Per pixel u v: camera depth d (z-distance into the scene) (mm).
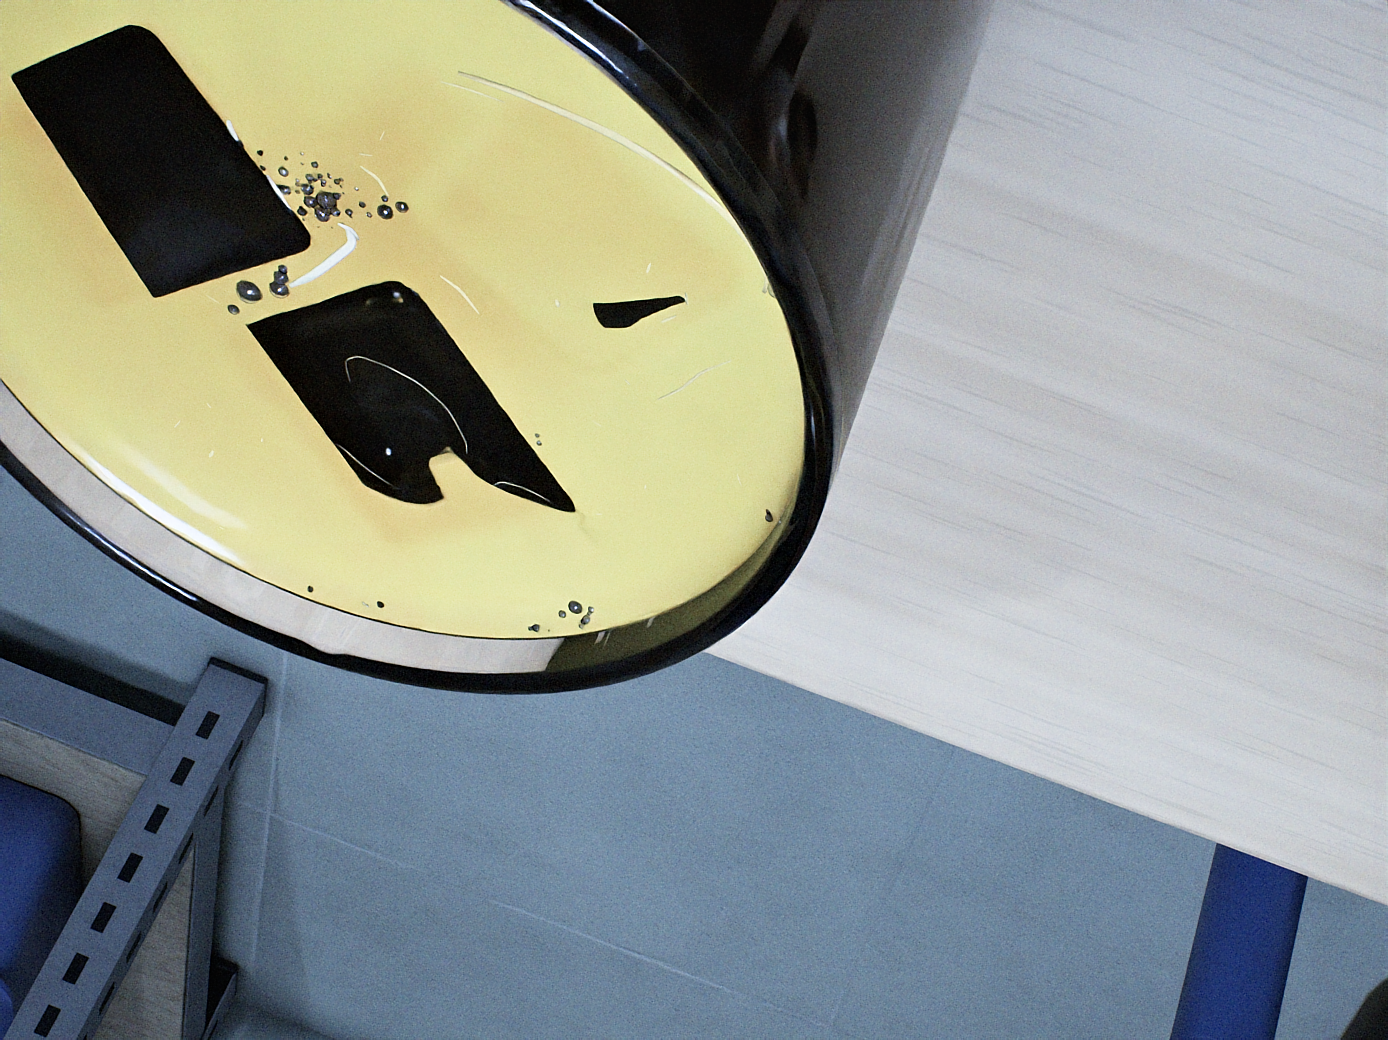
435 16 200
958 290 319
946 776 1591
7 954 1623
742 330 213
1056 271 312
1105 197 303
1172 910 1617
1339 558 331
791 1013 1820
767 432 220
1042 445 333
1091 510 338
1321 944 1597
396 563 247
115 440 247
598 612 242
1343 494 323
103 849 1746
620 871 1762
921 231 314
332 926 1922
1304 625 341
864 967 1756
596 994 1878
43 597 1745
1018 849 1620
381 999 1974
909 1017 1781
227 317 230
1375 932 1574
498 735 1697
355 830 1824
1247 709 355
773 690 1583
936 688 371
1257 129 290
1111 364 320
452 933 1879
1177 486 331
